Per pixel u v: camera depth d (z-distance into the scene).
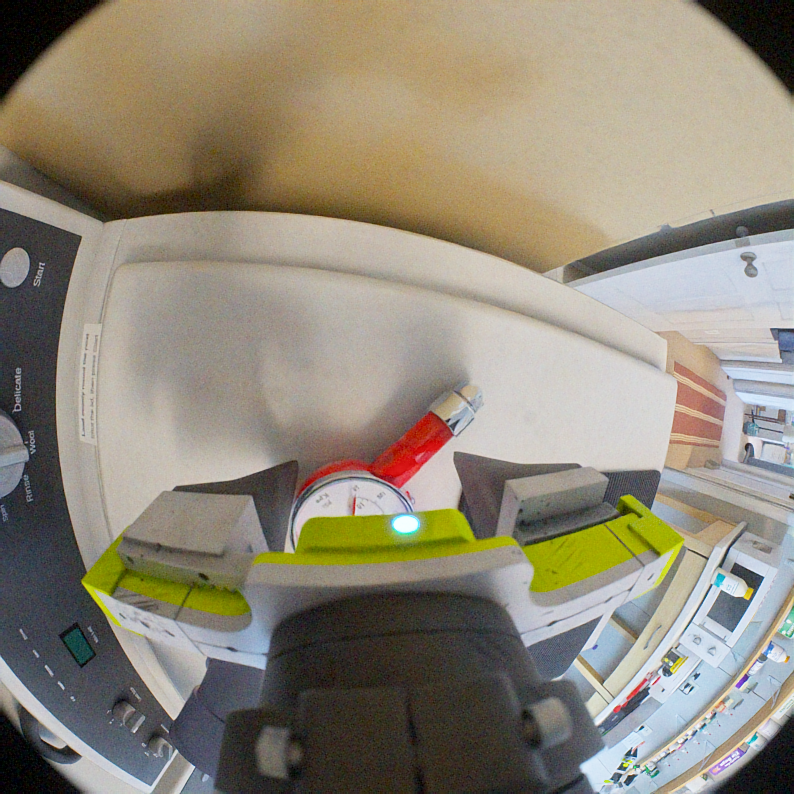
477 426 0.169
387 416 0.158
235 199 0.233
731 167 0.051
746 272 0.361
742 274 0.432
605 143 0.101
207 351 0.134
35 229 0.058
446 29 0.055
